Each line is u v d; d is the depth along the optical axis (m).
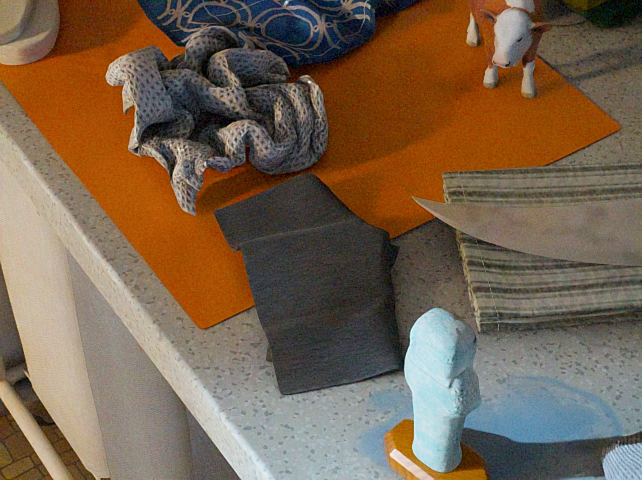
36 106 0.960
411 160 0.921
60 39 1.009
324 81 0.975
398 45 1.002
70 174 0.918
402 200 0.897
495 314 0.812
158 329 0.829
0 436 1.852
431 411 0.712
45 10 1.004
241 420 0.784
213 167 0.885
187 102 0.925
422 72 0.981
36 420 1.835
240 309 0.837
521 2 0.905
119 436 1.470
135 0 1.039
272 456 0.767
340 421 0.783
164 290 0.849
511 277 0.834
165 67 0.936
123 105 0.918
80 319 1.397
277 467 0.763
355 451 0.769
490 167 0.916
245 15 1.024
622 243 0.843
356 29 1.011
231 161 0.879
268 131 0.927
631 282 0.831
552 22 1.021
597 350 0.816
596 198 0.881
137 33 1.013
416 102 0.960
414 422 0.735
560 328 0.827
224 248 0.871
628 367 0.807
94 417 1.594
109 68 0.916
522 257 0.847
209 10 1.027
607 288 0.828
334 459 0.766
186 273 0.857
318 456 0.767
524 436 0.774
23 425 1.743
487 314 0.811
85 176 0.915
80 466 1.819
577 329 0.826
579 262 0.845
